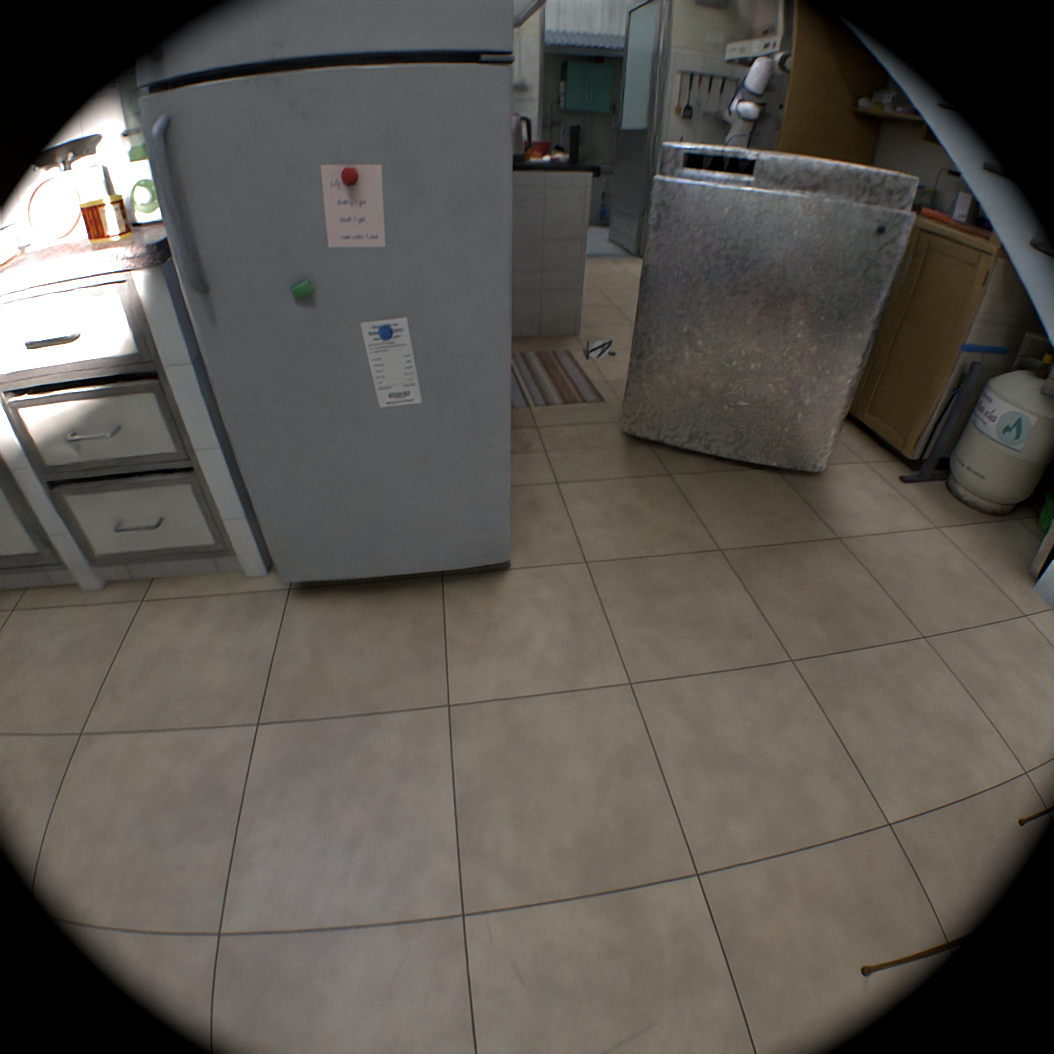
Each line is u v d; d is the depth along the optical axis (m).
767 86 3.460
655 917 0.797
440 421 1.050
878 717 1.079
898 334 1.816
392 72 0.683
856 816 0.914
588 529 1.575
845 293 1.412
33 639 1.196
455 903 0.814
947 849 0.847
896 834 0.881
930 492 1.767
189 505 1.230
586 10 5.011
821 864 0.851
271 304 0.863
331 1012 0.680
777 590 1.383
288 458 1.053
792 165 1.289
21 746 0.969
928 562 1.474
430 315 0.918
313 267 0.838
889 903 0.787
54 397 1.007
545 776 0.990
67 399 1.016
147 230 0.993
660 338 1.702
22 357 0.942
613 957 0.753
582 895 0.826
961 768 0.973
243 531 1.298
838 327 1.473
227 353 0.908
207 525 1.274
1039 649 1.205
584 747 1.037
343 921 0.784
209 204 0.753
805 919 0.782
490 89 0.721
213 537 1.297
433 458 1.101
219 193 0.745
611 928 0.786
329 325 0.902
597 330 2.989
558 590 1.374
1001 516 1.664
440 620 1.289
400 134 0.737
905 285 1.742
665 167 1.441
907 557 1.491
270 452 1.041
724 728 1.069
